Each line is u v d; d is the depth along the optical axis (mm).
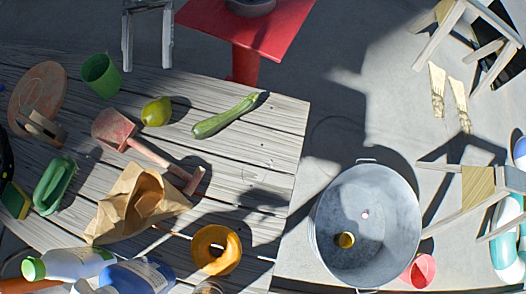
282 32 613
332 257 1217
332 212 1297
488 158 1510
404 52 1751
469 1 1091
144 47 1567
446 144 1507
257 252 479
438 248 1258
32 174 480
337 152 1419
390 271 1005
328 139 1441
